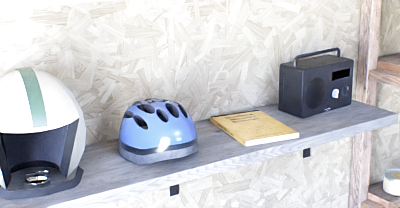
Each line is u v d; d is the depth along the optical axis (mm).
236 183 1799
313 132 1568
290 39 1791
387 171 2093
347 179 2071
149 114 1364
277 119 1670
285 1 1749
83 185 1271
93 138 1507
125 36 1494
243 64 1715
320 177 1994
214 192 1760
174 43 1576
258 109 1758
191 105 1648
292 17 1777
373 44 1920
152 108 1394
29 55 1373
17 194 1207
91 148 1474
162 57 1565
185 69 1612
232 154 1428
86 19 1429
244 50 1706
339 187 2057
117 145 1492
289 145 1503
